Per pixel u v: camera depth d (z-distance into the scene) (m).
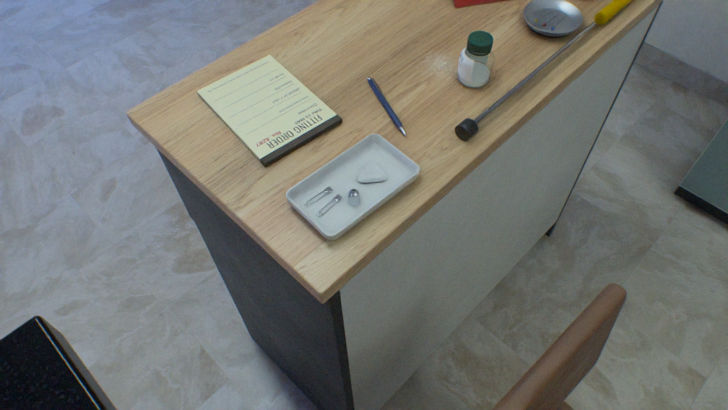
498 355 1.505
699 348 1.510
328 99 0.862
